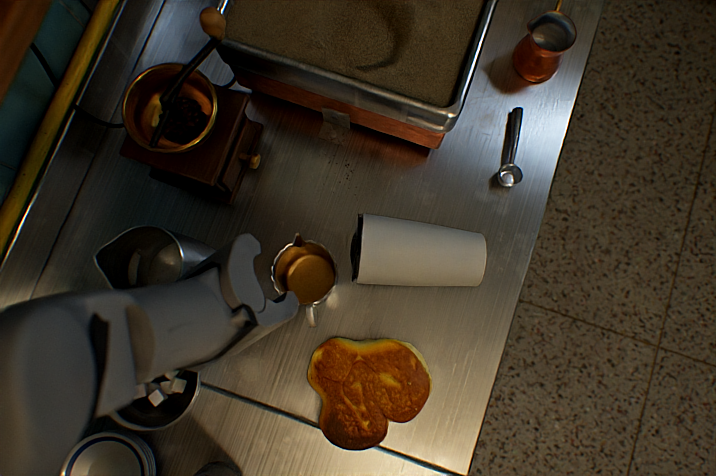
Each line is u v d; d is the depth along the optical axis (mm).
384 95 613
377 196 749
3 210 598
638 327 1613
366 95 623
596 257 1649
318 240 737
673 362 1596
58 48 646
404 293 725
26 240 672
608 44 1773
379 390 653
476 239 673
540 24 734
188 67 585
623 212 1674
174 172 644
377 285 727
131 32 743
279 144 760
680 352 1602
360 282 675
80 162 727
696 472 1543
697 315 1621
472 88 778
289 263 723
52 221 710
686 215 1675
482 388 705
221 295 436
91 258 730
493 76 782
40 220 686
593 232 1662
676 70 1759
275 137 762
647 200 1682
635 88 1747
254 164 708
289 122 766
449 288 727
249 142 734
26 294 707
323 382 663
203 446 689
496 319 721
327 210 744
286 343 712
